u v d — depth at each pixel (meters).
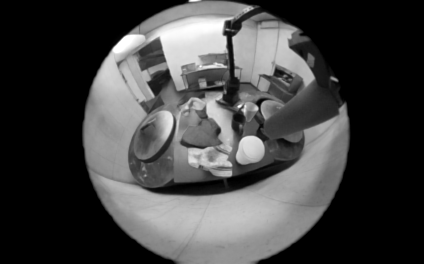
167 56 1.337
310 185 0.056
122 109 0.384
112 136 0.261
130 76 1.098
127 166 0.387
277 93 1.581
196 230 0.063
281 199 0.095
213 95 2.296
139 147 0.374
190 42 1.160
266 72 1.638
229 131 0.457
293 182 0.134
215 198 0.284
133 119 0.571
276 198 0.113
